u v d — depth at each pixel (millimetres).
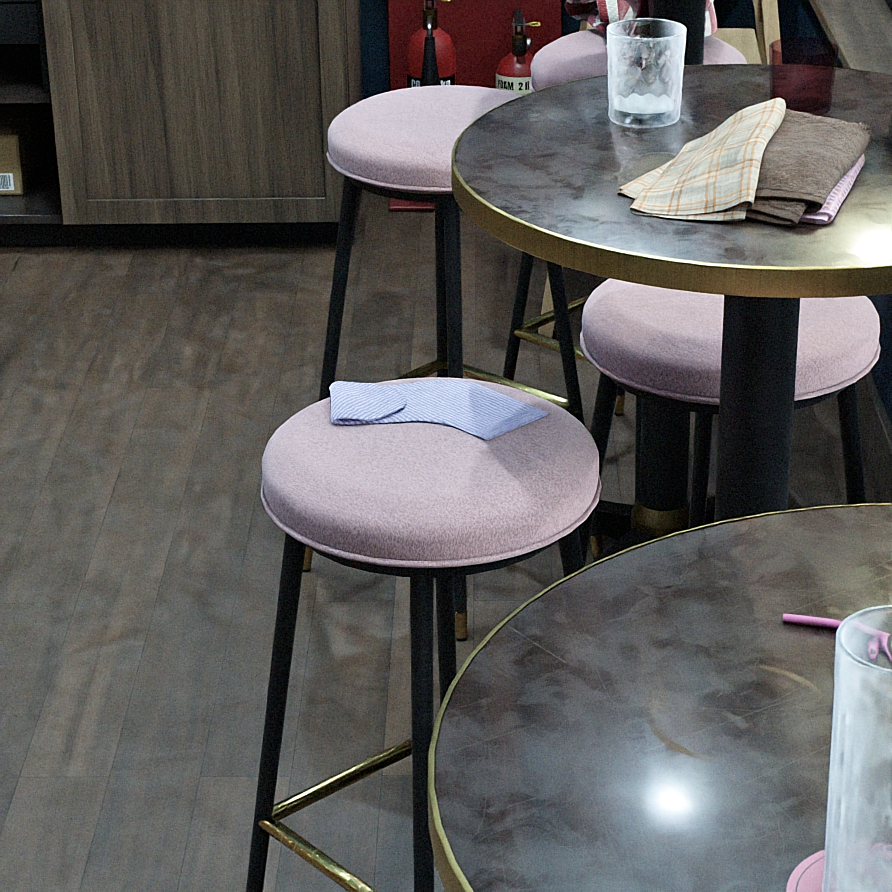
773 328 2197
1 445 4006
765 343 2203
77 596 3507
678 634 1339
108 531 3702
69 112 4714
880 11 4216
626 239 1946
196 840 2919
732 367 2230
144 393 4202
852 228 1963
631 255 1916
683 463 3447
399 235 4948
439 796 1191
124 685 3266
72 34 4648
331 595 3497
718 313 2544
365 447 2242
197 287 4685
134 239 4914
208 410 4128
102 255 4864
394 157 3123
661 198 2016
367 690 3244
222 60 4668
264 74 4680
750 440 2252
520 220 1994
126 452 3973
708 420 2835
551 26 5116
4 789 3031
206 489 3836
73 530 3707
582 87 2359
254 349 4383
